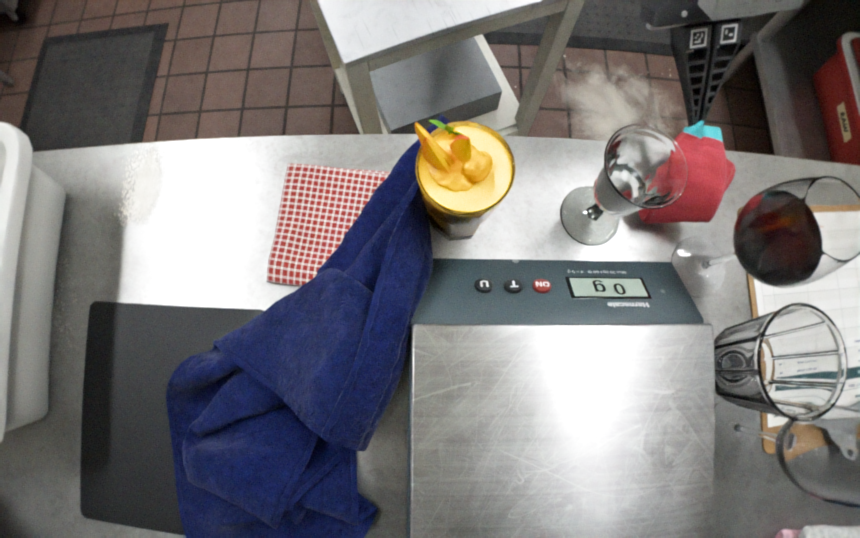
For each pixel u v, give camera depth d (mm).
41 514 488
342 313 438
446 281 484
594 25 1580
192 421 501
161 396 510
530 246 544
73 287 531
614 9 1594
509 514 396
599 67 1565
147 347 518
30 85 1547
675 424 409
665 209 496
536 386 413
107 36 1566
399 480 504
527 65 1561
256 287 534
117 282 533
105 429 503
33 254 477
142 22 1585
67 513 489
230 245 541
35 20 1594
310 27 1578
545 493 399
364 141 561
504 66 1559
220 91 1538
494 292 472
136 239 541
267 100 1533
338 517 468
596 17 1586
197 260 538
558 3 774
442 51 1215
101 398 508
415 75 1203
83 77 1538
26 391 460
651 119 1539
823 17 1407
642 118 1538
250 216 546
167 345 519
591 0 1598
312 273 525
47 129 1506
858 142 1075
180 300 531
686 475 401
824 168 567
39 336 489
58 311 526
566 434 407
